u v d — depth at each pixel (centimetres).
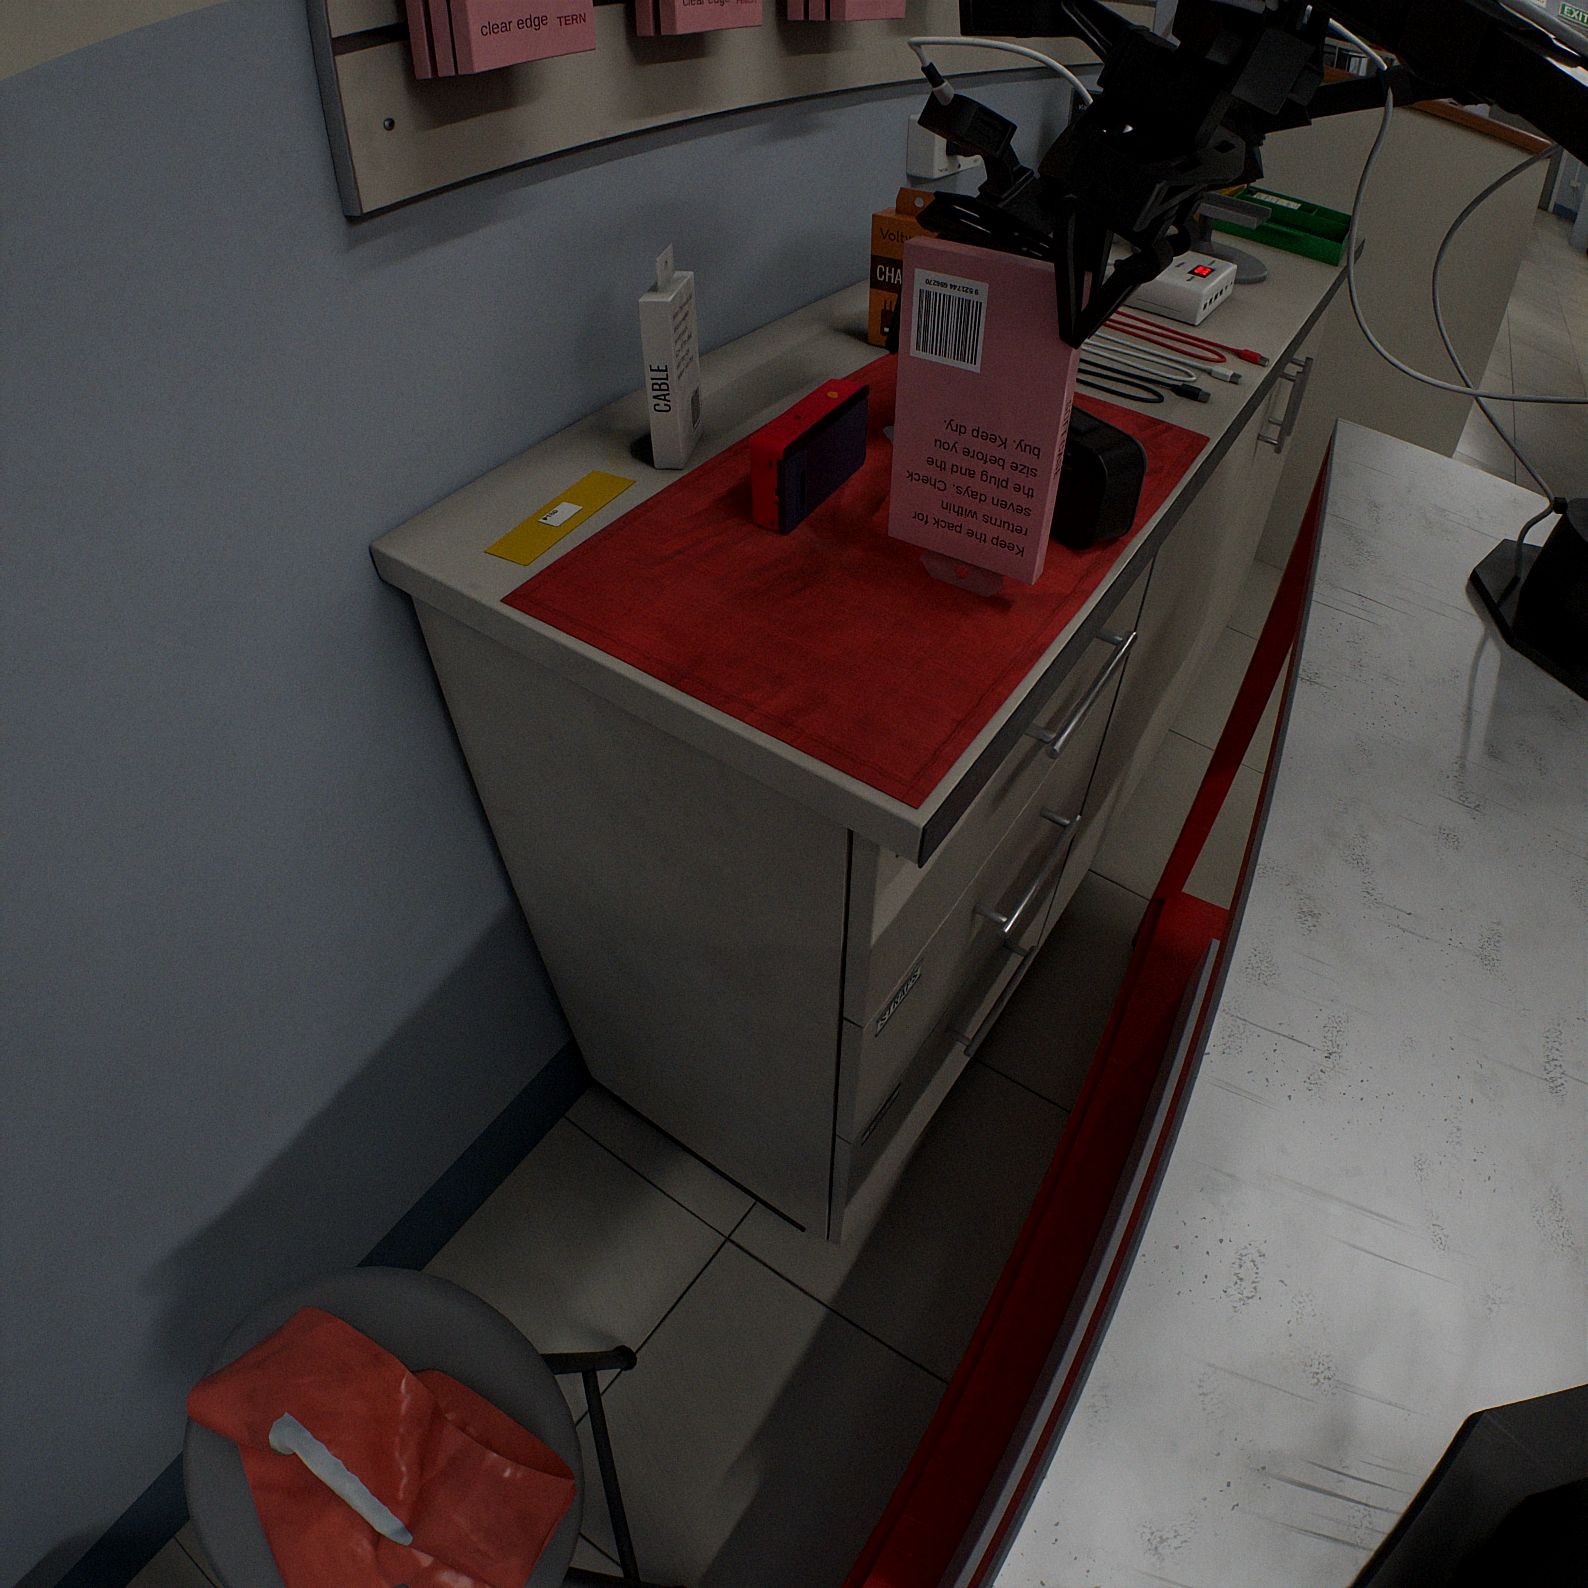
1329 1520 24.3
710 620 55.0
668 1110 108.2
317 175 45.5
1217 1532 24.6
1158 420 74.7
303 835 67.8
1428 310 156.6
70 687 46.6
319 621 61.3
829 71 74.5
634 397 76.4
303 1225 84.5
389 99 44.9
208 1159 70.1
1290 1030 38.0
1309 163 152.7
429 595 60.5
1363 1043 37.4
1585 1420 24.0
